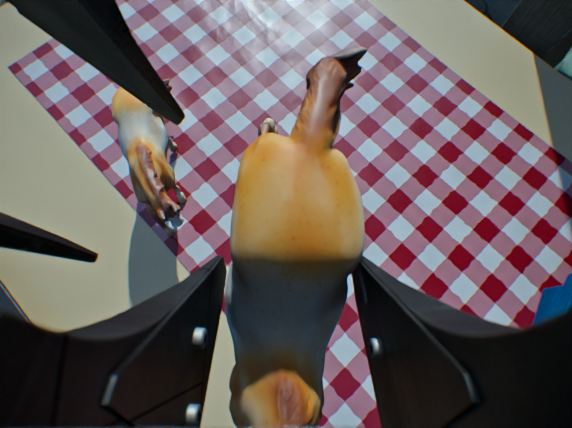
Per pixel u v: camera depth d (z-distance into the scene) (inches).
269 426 5.40
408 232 19.38
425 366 3.17
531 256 19.19
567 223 19.75
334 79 5.70
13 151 20.13
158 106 6.12
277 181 5.09
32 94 21.16
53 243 4.99
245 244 5.11
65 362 2.02
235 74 21.85
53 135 20.47
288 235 4.95
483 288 18.65
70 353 2.06
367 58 22.42
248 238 5.08
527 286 18.74
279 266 5.02
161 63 21.93
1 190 19.49
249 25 22.88
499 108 21.66
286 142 5.32
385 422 4.53
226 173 20.06
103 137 20.47
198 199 19.60
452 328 2.90
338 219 5.10
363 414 16.88
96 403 2.35
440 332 2.93
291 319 5.36
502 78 22.30
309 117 5.30
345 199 5.23
